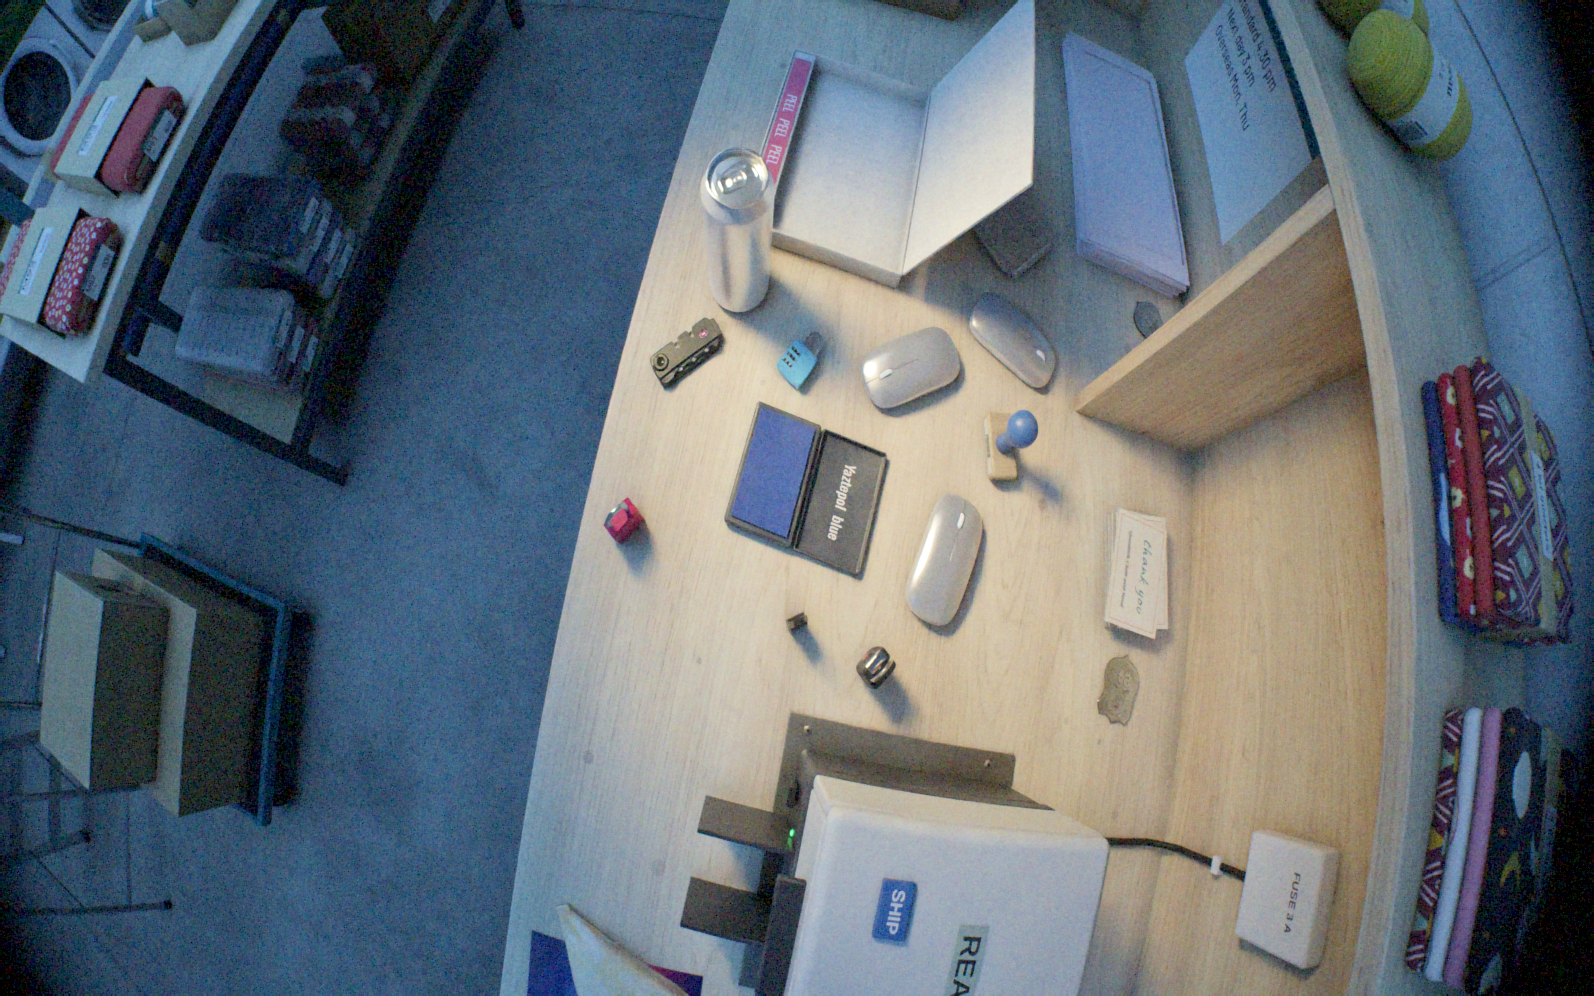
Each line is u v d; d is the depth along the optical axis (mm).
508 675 1335
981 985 284
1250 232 487
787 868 407
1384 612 273
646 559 528
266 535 1376
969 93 539
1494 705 144
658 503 540
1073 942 289
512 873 1220
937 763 489
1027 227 605
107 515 1343
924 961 289
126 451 1405
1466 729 128
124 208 623
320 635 1323
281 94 1787
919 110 657
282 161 1697
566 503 1440
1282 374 383
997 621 524
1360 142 223
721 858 469
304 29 1885
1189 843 432
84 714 647
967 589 531
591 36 1816
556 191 1653
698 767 487
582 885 457
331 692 1290
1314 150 378
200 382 1479
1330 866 254
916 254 555
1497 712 114
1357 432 325
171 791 809
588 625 512
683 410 562
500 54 1798
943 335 570
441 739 1287
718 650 512
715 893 437
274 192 1115
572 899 453
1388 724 158
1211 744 444
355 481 1428
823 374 575
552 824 469
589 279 1585
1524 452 130
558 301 1567
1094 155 627
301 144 1318
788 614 521
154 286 1107
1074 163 655
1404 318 193
